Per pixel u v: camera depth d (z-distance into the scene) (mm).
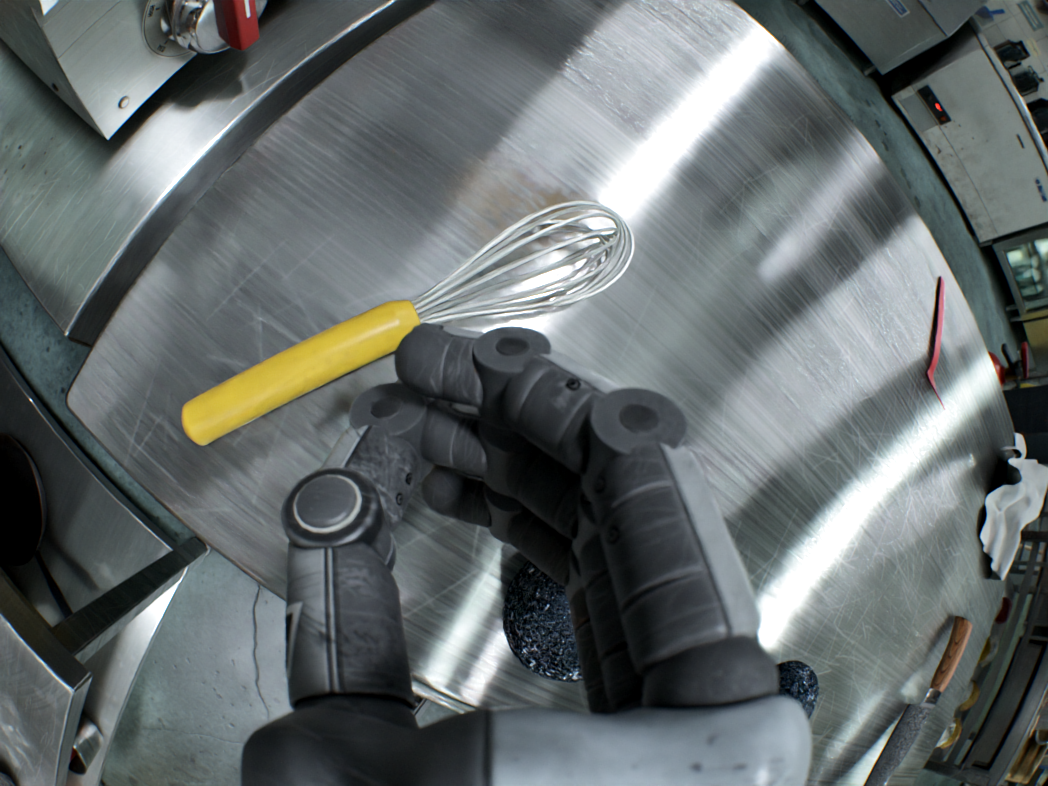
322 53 257
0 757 128
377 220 257
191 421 199
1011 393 739
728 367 318
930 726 432
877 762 355
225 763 727
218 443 223
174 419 216
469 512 176
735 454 314
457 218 271
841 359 360
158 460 211
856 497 356
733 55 366
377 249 256
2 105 161
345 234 251
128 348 209
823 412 347
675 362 305
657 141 320
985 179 1598
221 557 803
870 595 360
